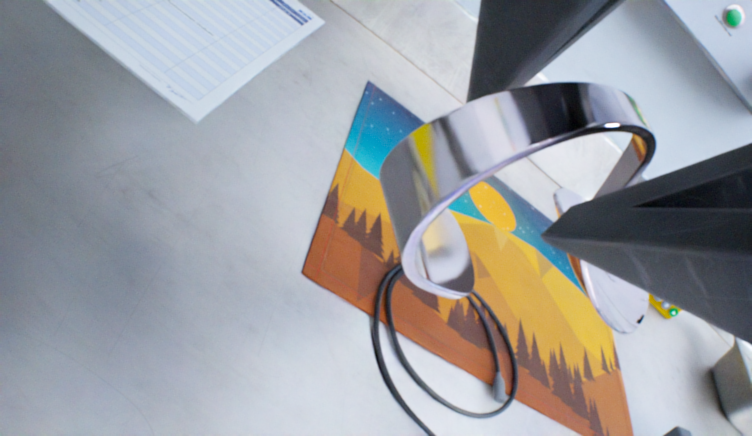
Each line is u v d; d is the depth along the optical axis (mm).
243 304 303
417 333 377
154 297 269
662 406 557
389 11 675
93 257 259
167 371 248
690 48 658
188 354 261
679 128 726
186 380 251
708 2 541
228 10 495
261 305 311
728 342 896
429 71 713
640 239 75
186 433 234
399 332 369
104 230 273
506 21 69
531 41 67
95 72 338
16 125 271
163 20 419
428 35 685
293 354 303
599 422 450
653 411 535
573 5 57
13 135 266
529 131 69
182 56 406
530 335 468
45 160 272
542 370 445
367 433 299
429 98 670
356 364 328
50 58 317
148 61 376
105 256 264
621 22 660
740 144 718
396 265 412
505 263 521
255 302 310
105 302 248
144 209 299
